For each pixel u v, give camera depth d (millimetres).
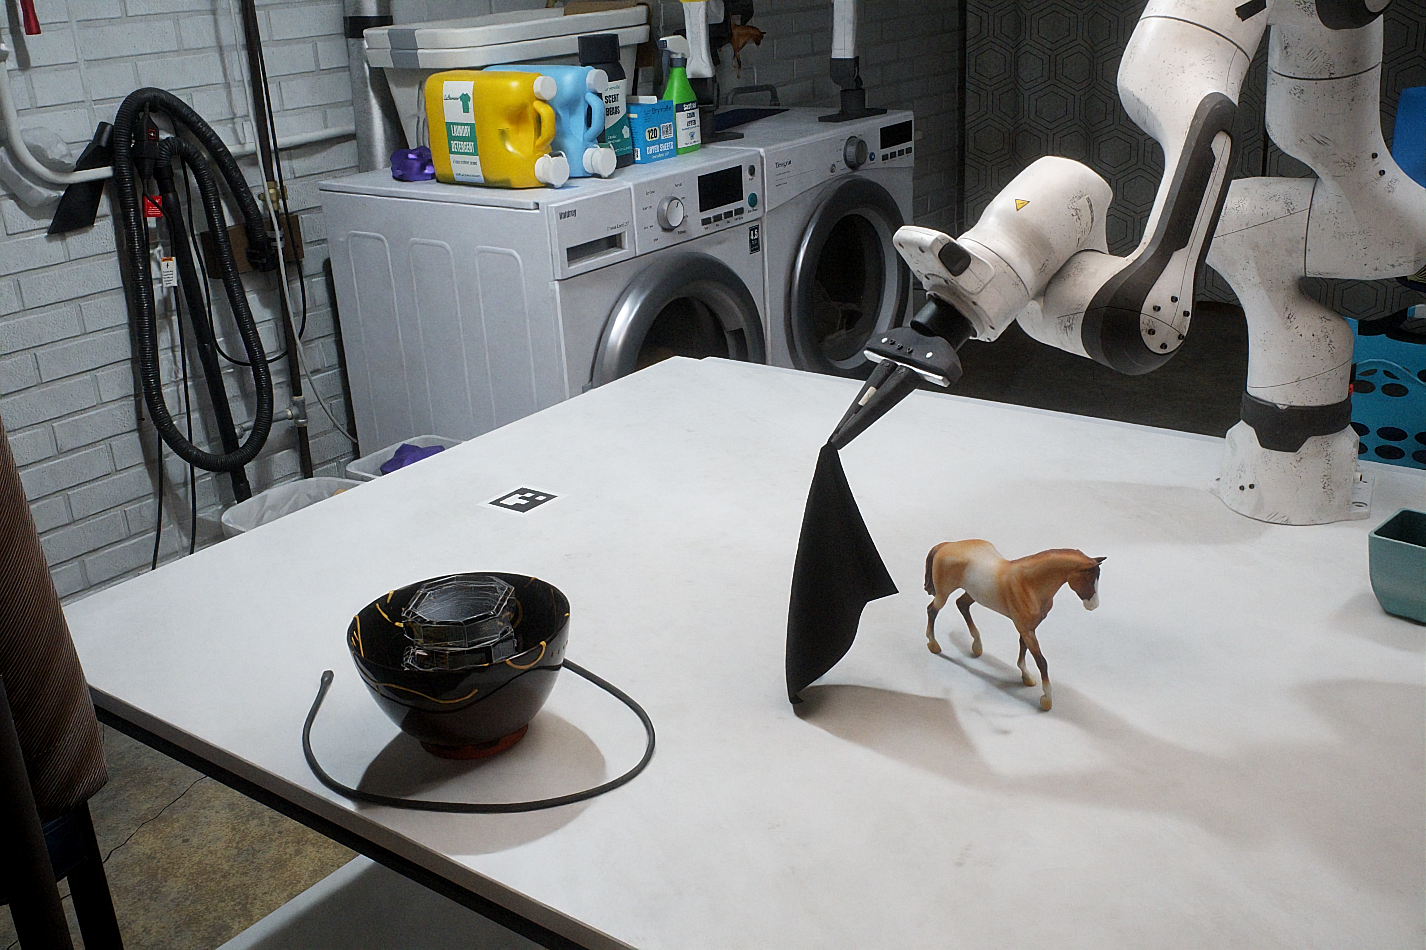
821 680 1365
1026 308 1332
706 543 1688
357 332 3184
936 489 1807
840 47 3547
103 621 1578
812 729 1283
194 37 3001
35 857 859
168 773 2708
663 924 1041
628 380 2328
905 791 1183
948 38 5524
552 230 2716
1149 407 4376
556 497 1854
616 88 2982
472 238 2855
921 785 1190
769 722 1298
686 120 3166
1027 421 2031
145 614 1589
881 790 1187
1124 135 5250
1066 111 5393
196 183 3064
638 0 3388
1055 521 1691
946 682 1349
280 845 2468
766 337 3364
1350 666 1335
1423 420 2633
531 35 3057
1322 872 1055
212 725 1349
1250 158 5018
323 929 1893
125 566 3092
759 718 1306
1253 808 1134
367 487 1928
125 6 2871
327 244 3367
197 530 3220
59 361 2890
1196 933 1000
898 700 1322
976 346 5104
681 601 1544
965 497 1777
